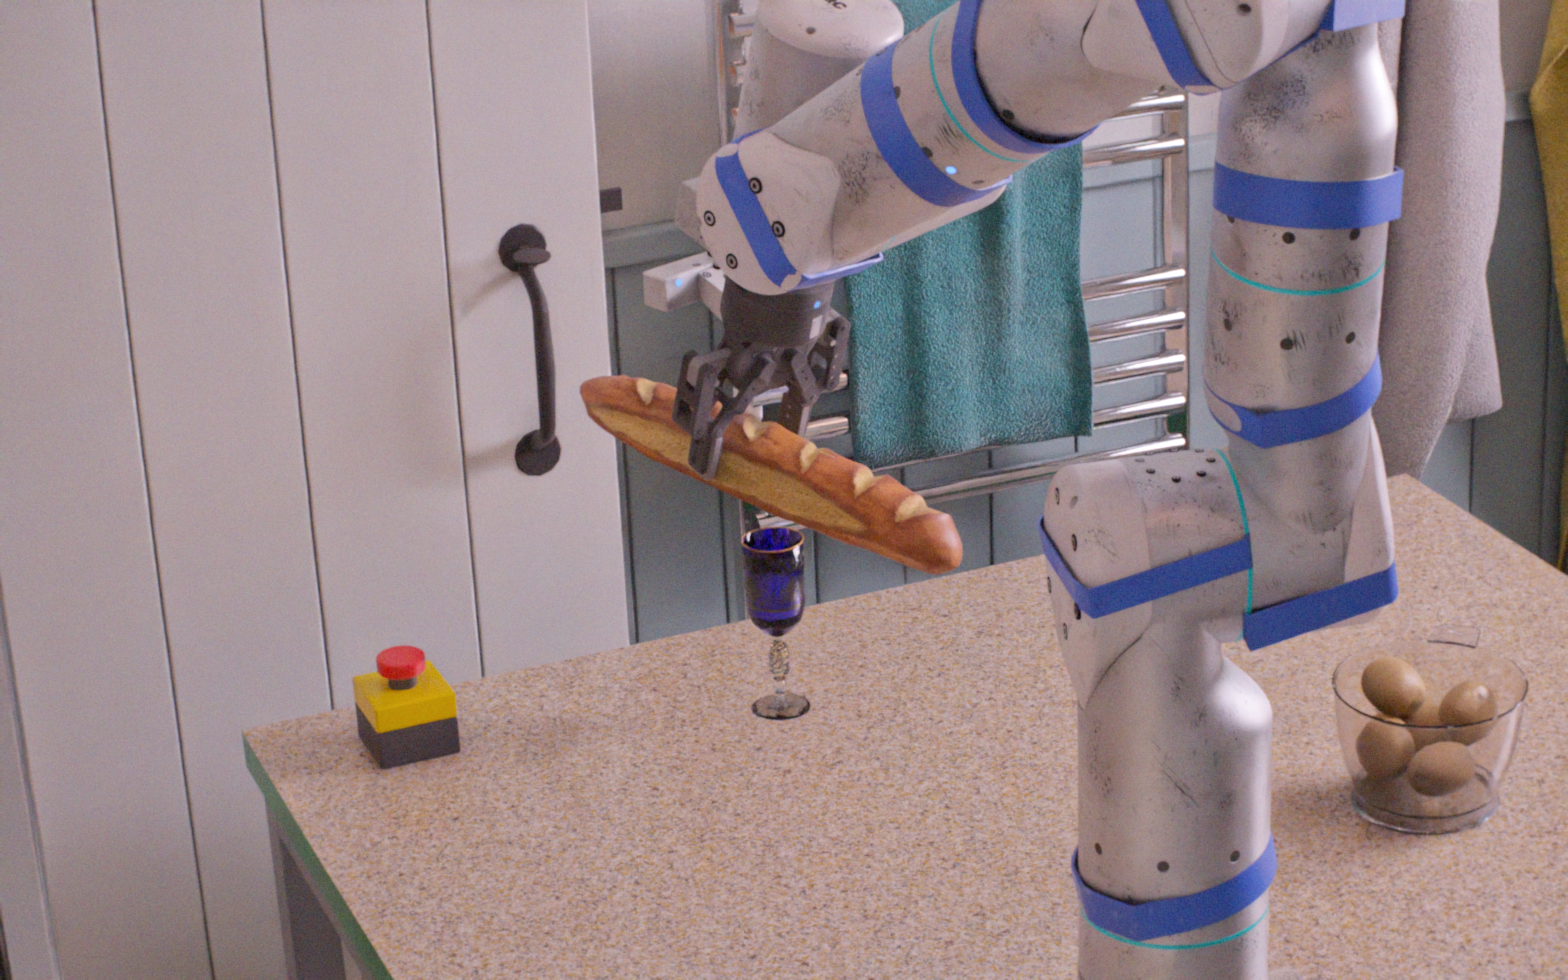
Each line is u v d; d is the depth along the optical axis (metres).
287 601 2.880
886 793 2.613
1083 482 2.042
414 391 2.857
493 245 2.837
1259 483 2.033
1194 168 3.204
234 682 2.888
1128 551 2.021
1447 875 2.450
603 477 2.951
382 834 2.585
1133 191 3.203
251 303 2.774
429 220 2.808
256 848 2.951
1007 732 2.699
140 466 2.787
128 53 2.660
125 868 2.910
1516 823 2.516
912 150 1.994
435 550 2.916
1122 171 3.176
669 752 2.693
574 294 2.881
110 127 2.676
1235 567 2.030
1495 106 3.184
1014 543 3.291
